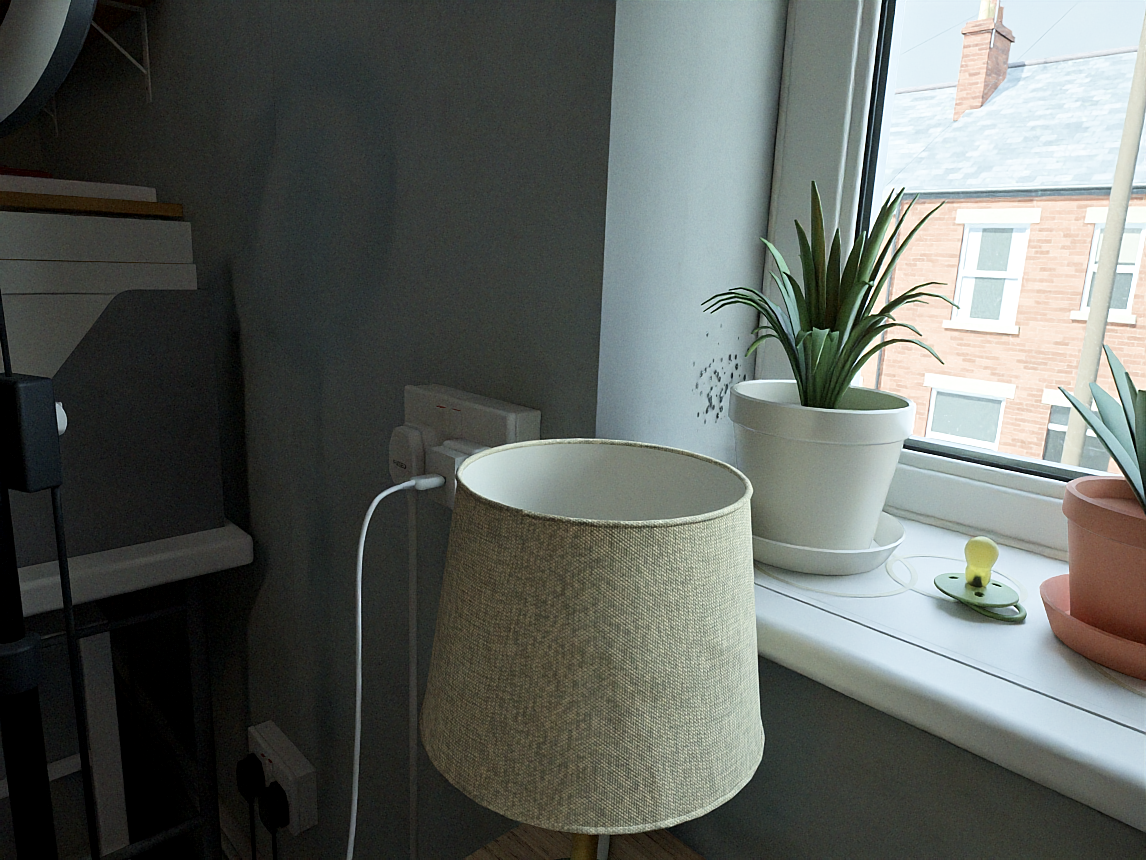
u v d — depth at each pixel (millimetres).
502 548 302
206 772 1075
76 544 897
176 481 961
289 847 1110
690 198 574
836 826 443
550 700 296
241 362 1024
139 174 1250
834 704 434
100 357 879
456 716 321
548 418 584
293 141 838
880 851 424
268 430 984
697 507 402
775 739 467
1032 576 485
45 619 1035
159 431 937
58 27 431
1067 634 389
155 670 1559
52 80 451
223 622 1207
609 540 289
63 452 871
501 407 593
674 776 303
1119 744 313
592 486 425
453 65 618
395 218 707
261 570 1061
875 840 426
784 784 466
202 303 944
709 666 307
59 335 856
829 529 472
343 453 839
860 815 431
